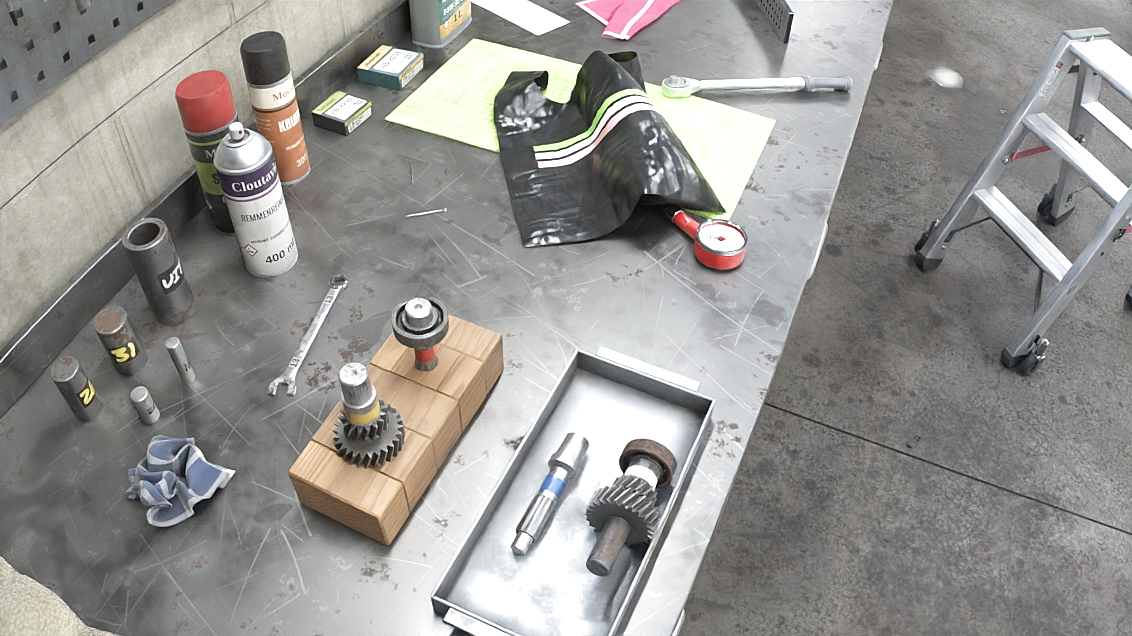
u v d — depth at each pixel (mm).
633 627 686
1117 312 2236
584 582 711
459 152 1116
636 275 970
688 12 1421
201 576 693
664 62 1296
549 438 811
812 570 1680
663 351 895
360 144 1123
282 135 1006
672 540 744
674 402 843
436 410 764
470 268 968
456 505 761
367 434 698
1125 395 2017
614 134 1058
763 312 939
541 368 873
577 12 1401
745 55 1327
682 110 1202
